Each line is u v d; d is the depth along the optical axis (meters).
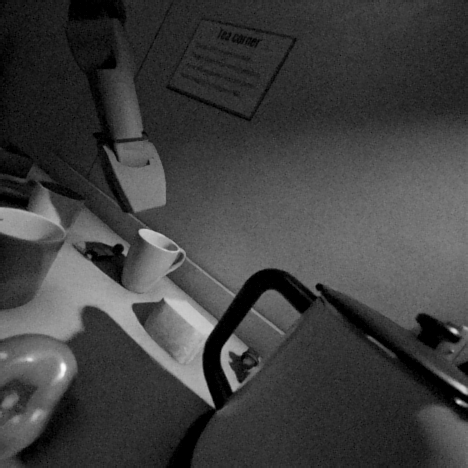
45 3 0.890
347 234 0.413
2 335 0.216
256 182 0.488
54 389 0.159
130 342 0.294
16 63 0.932
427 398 0.104
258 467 0.130
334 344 0.134
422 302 0.363
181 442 0.196
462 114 0.366
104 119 0.317
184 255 0.470
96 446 0.179
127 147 0.331
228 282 0.491
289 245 0.450
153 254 0.375
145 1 0.675
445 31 0.386
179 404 0.252
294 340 0.161
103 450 0.180
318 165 0.443
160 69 0.626
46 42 0.860
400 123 0.398
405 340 0.122
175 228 0.556
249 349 0.377
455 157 0.365
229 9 0.558
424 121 0.385
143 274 0.383
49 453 0.162
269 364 0.169
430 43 0.392
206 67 0.564
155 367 0.280
